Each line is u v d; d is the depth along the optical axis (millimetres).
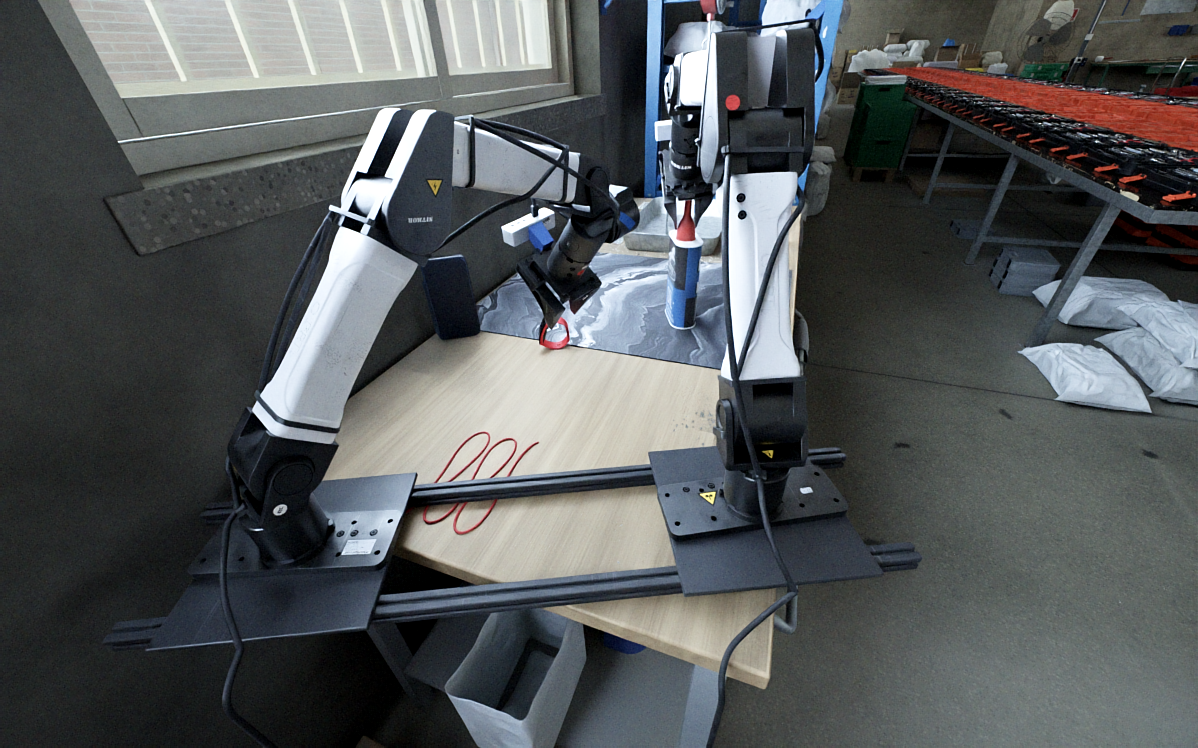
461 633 987
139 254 492
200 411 578
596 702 871
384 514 516
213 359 582
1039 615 1167
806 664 1095
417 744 994
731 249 460
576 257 651
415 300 899
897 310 2544
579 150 1472
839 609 1199
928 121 5473
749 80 446
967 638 1128
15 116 401
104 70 520
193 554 600
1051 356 1932
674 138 697
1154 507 1420
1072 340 2223
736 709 1025
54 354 449
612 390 755
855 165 4944
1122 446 1636
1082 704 1008
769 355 439
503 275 1181
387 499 547
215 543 492
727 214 390
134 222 483
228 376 602
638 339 882
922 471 1576
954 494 1490
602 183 585
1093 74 9162
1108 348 2154
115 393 497
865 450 1669
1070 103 3445
